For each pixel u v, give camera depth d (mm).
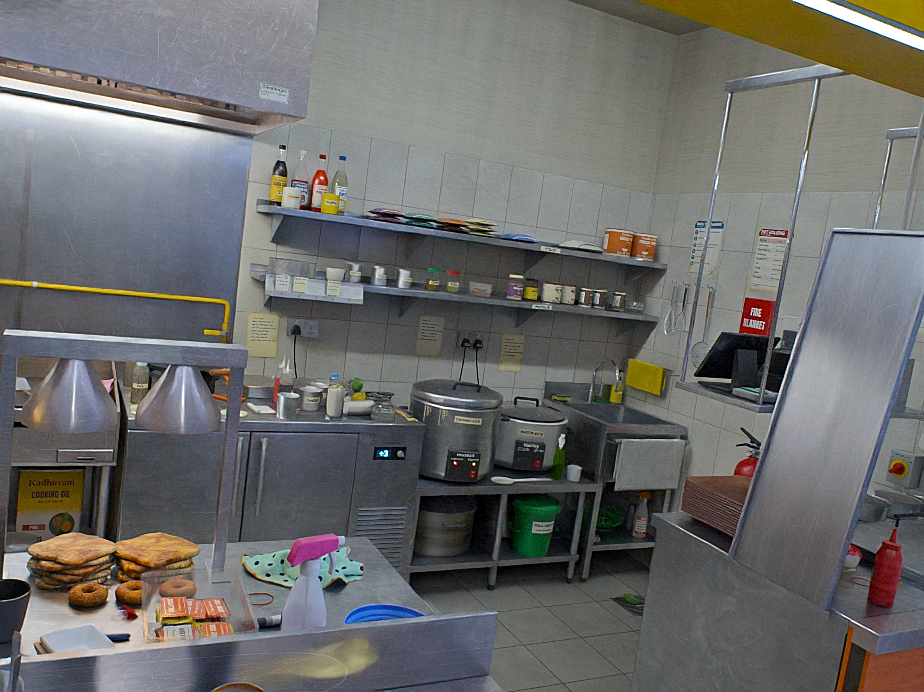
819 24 1618
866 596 2006
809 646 1940
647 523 4455
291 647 1259
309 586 1308
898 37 1567
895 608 1952
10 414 1478
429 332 4113
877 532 2473
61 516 3141
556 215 4341
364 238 3874
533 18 4088
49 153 3223
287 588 1681
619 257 4264
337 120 3724
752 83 2265
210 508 3056
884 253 1974
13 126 3152
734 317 3982
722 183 4122
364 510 3357
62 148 3241
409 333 4066
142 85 2517
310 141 3680
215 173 3521
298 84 2723
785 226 3737
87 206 3316
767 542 2066
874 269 1987
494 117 4083
